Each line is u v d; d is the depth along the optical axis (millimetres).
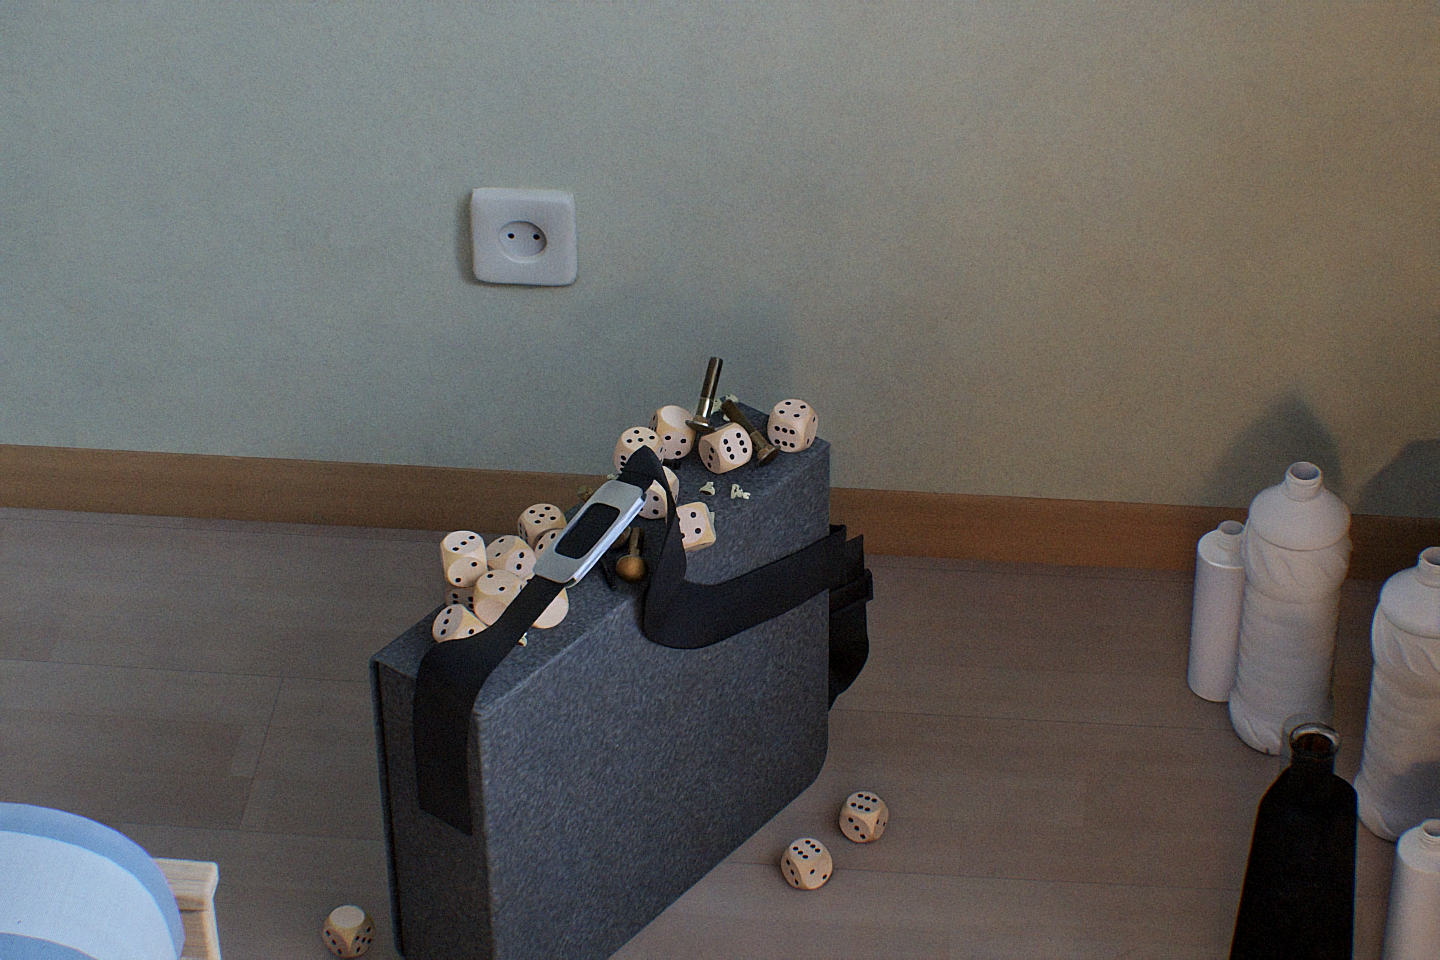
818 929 2950
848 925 2953
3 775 3101
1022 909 2965
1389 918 2839
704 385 2867
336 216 3195
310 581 3304
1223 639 3119
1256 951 2778
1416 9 2977
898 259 3164
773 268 3182
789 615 2953
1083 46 3029
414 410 3304
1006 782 3085
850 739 3130
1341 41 3001
